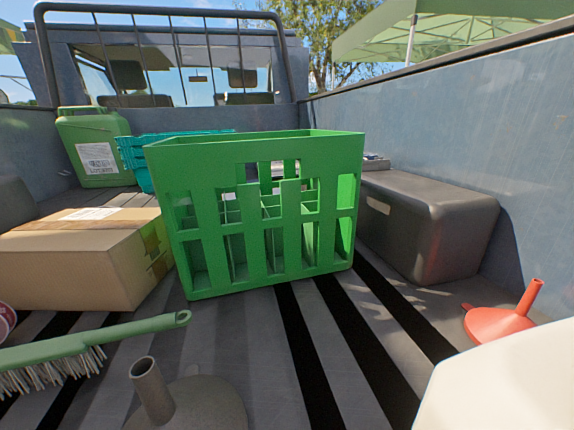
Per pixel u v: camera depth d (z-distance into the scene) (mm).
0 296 469
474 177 519
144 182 1243
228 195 1026
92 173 1396
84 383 340
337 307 456
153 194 1260
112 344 399
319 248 509
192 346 389
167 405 224
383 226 583
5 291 462
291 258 500
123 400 317
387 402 302
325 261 528
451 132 559
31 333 428
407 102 683
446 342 377
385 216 569
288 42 1590
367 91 867
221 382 317
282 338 397
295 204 450
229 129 1545
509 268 473
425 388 315
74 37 1344
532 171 416
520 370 99
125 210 593
